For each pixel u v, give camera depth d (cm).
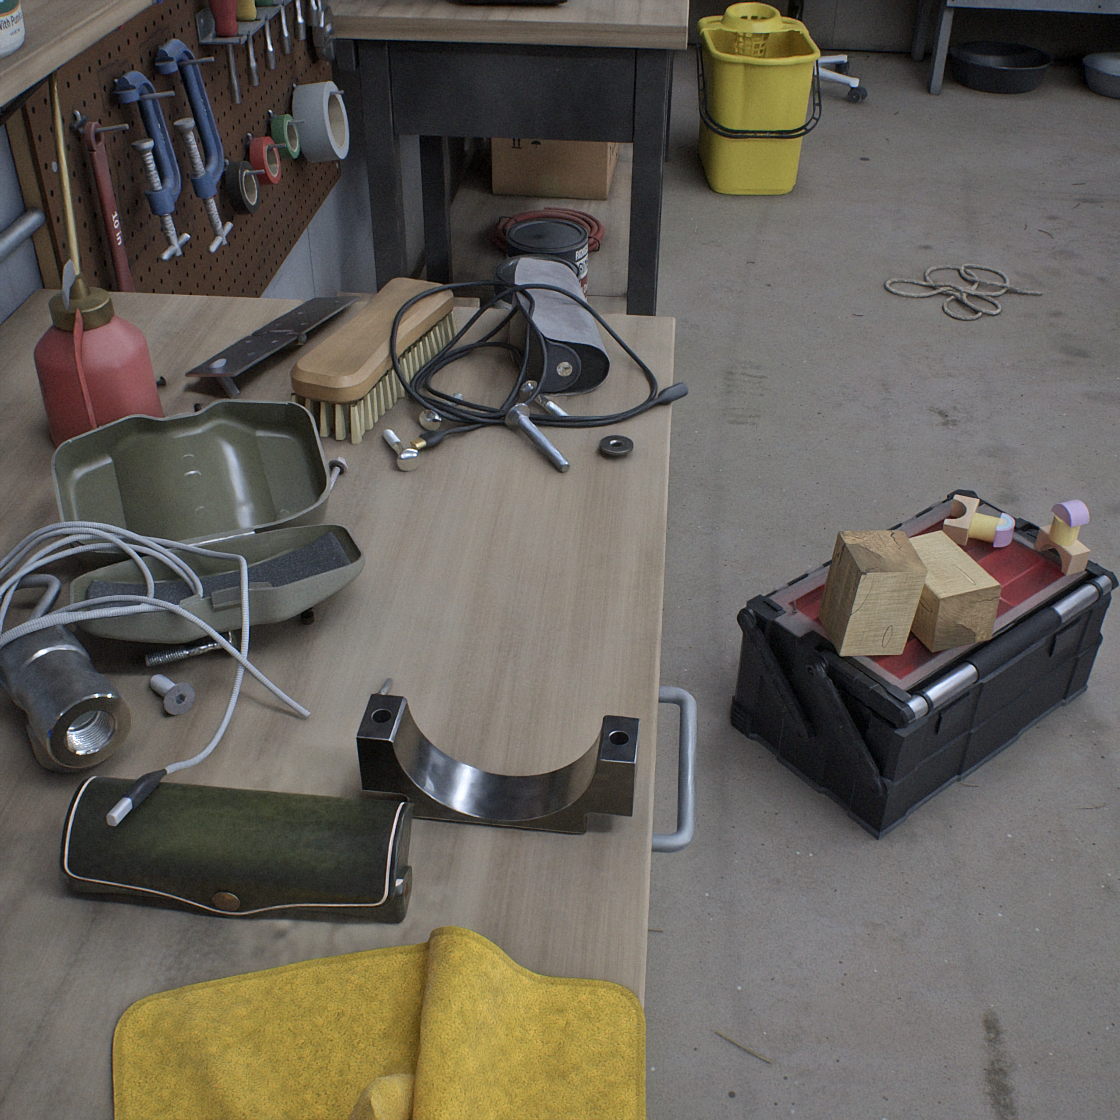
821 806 190.6
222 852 59.8
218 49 155.3
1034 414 286.3
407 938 60.5
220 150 145.9
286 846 59.8
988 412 286.7
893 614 177.6
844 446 274.1
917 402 290.0
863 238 367.5
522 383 102.6
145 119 130.3
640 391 103.7
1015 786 194.1
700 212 382.1
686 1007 162.5
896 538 180.1
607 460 95.1
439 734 71.6
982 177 410.4
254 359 102.0
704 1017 161.4
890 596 175.6
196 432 86.1
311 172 199.2
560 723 72.5
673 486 260.6
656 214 219.7
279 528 83.8
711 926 172.8
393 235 226.1
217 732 69.3
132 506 84.5
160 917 61.3
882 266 351.5
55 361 90.4
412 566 84.3
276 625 79.2
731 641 221.3
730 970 167.1
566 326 102.4
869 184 403.5
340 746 70.8
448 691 74.5
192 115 148.4
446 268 278.6
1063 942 170.9
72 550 79.2
